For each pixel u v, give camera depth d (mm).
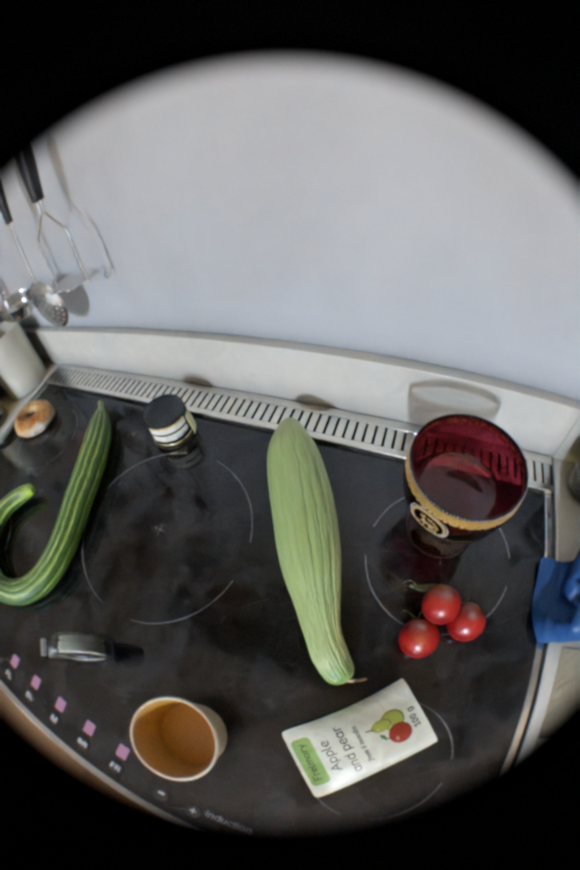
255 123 252
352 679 299
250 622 356
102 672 324
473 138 196
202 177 319
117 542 433
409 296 361
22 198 382
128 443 541
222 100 234
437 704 272
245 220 353
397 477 446
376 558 384
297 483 375
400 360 428
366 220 309
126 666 330
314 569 326
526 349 344
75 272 500
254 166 295
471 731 243
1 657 326
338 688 301
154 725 270
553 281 267
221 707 298
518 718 237
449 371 407
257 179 307
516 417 401
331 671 287
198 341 514
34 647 340
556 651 268
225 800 227
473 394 405
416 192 265
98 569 410
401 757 229
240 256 395
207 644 344
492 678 275
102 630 358
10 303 526
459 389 409
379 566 378
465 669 289
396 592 356
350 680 297
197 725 281
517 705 247
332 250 351
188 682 317
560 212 209
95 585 396
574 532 348
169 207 362
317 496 368
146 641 349
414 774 226
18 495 467
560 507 373
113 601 382
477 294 323
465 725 250
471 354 384
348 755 236
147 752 233
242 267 407
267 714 291
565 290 267
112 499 477
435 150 223
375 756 230
